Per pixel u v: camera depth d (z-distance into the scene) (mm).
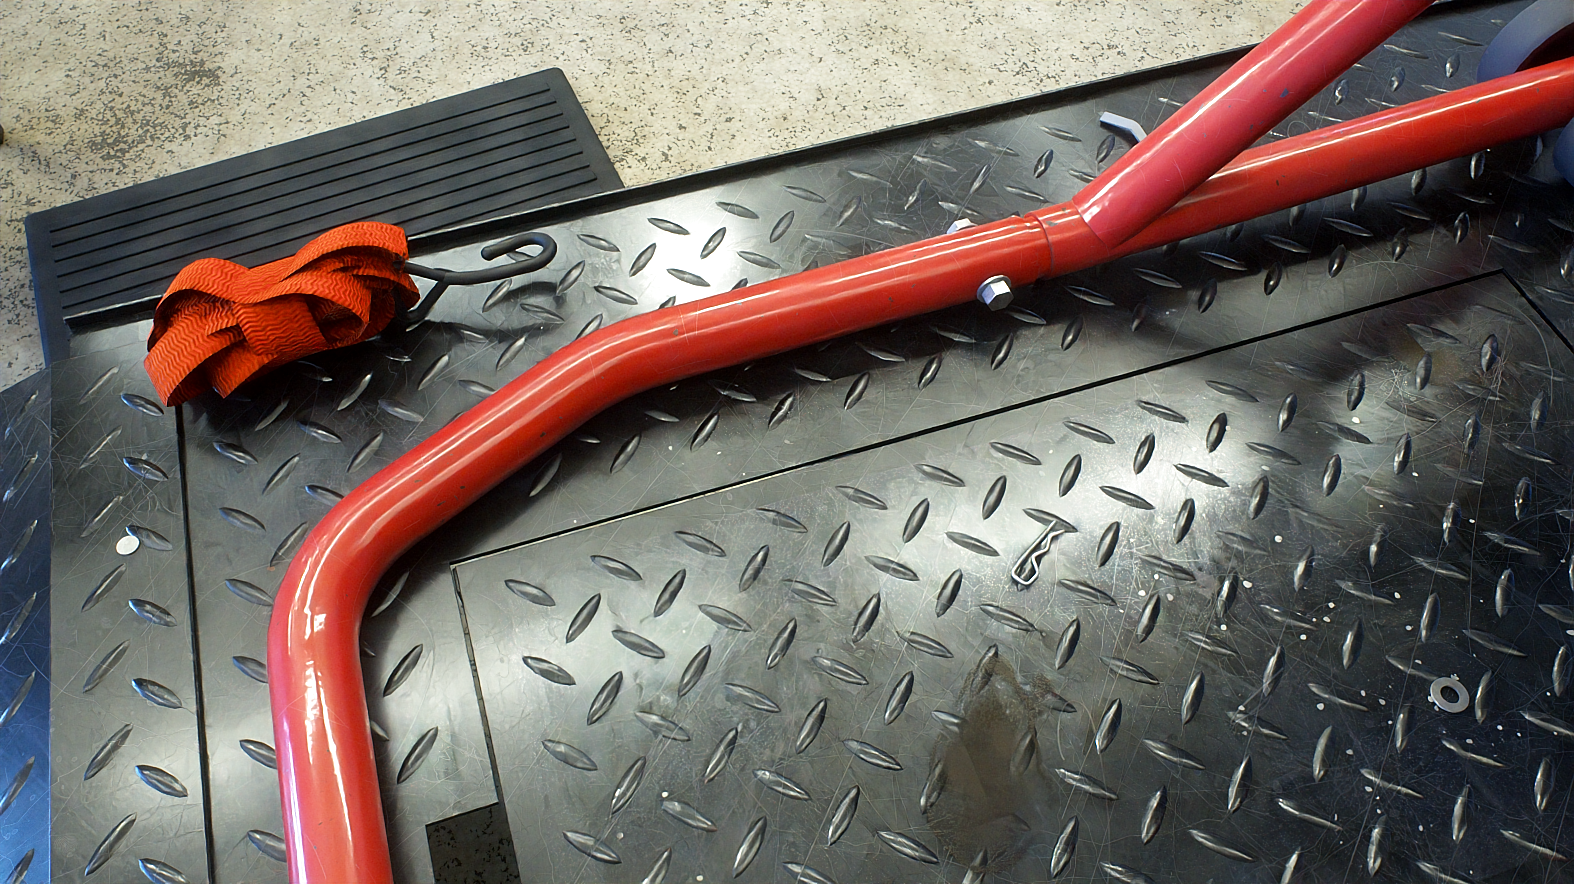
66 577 557
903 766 515
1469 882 488
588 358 586
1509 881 490
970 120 739
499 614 554
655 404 619
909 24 1143
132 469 590
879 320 622
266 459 599
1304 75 581
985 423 614
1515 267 675
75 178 1024
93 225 966
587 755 517
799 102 1082
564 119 1035
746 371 631
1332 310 657
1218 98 597
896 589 562
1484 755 518
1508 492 593
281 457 600
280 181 994
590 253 677
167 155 1040
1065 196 704
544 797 507
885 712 528
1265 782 512
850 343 642
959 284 622
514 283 664
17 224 994
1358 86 759
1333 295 663
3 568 570
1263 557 572
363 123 1034
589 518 582
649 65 1109
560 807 505
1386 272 672
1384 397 625
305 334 599
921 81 1098
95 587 554
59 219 970
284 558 569
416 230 962
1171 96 753
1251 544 575
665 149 1047
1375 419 617
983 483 594
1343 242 685
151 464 591
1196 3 1163
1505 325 652
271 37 1128
